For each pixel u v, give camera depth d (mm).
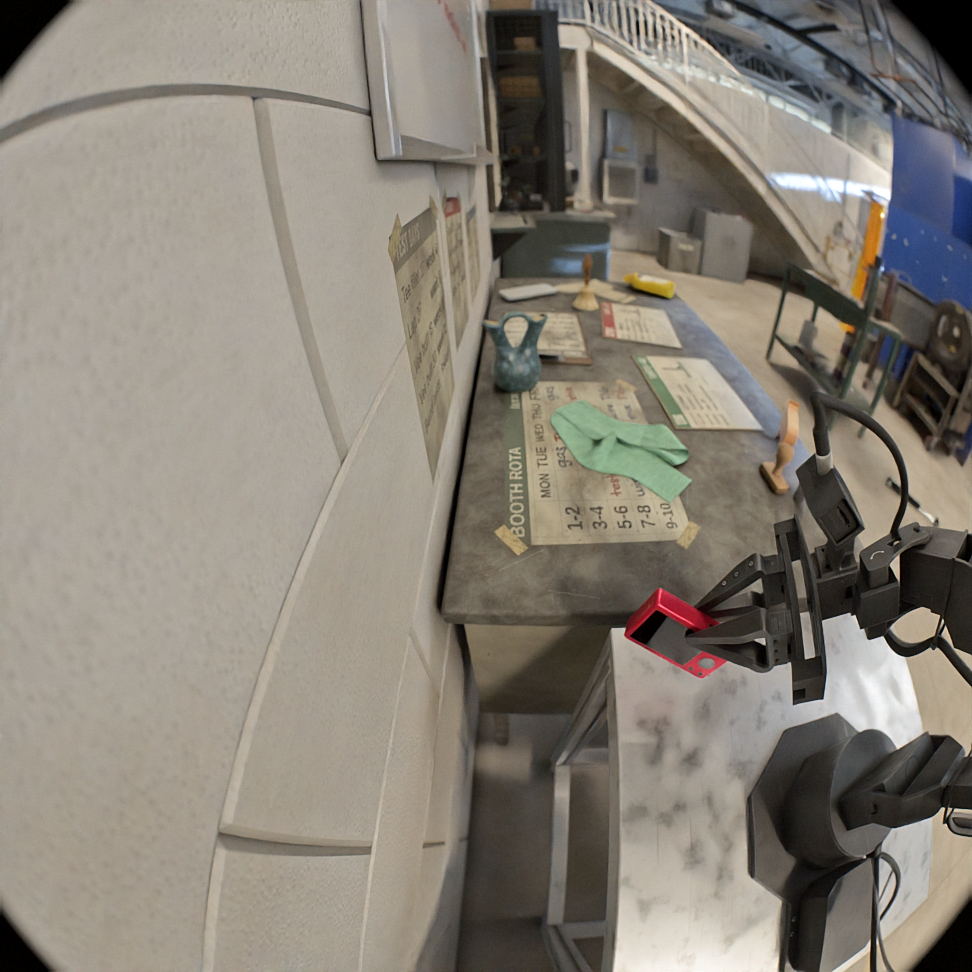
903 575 159
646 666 367
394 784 298
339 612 221
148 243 71
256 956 72
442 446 536
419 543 414
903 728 217
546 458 621
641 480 569
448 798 553
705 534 492
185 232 86
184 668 96
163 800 70
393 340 314
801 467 191
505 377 723
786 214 3256
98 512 68
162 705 83
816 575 198
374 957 178
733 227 3673
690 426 658
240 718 121
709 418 674
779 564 245
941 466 1533
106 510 71
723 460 594
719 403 710
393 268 300
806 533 468
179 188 76
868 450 1711
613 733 347
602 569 471
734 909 170
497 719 793
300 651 173
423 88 285
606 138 3866
